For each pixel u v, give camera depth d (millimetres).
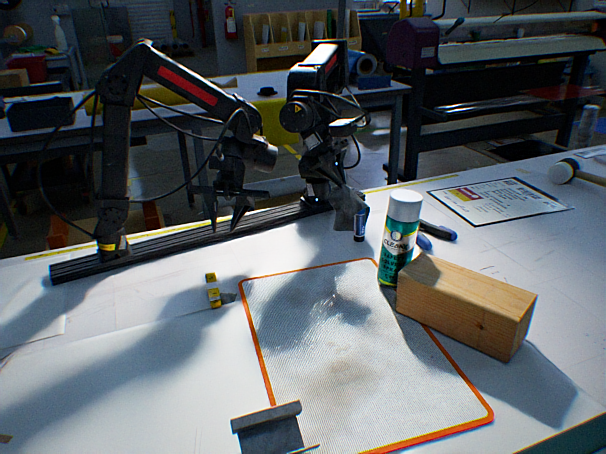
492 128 3397
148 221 2669
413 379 700
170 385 708
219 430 634
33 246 2854
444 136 3270
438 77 3138
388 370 718
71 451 610
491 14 6490
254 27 6553
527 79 3441
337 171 1029
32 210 3322
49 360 762
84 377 727
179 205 3316
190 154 4295
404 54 2828
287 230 1137
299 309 858
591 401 654
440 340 777
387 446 600
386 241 872
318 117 1013
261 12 6516
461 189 1315
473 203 1232
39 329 833
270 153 990
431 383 691
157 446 614
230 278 961
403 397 670
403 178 3352
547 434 610
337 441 610
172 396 689
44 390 705
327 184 1188
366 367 725
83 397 691
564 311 833
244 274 973
